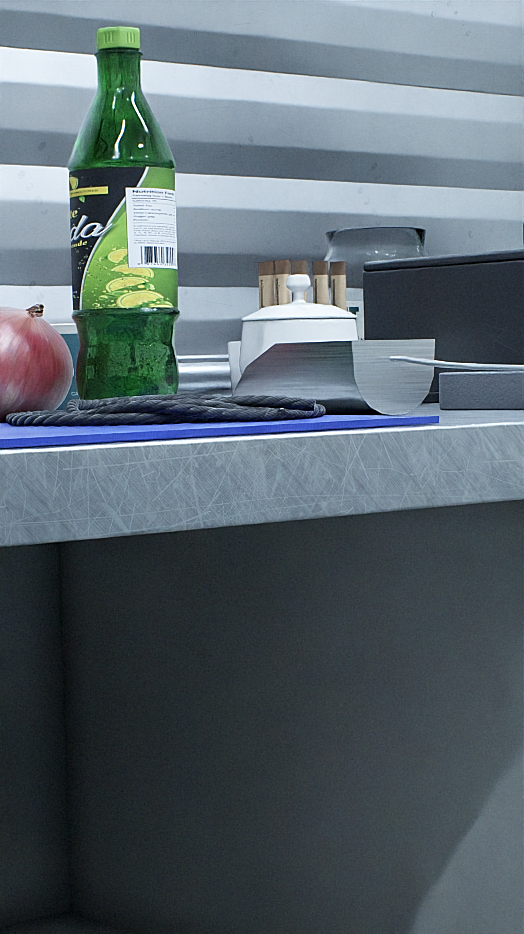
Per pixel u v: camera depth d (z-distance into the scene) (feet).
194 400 3.136
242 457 2.889
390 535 4.190
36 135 4.954
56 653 5.203
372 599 4.246
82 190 3.683
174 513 2.812
